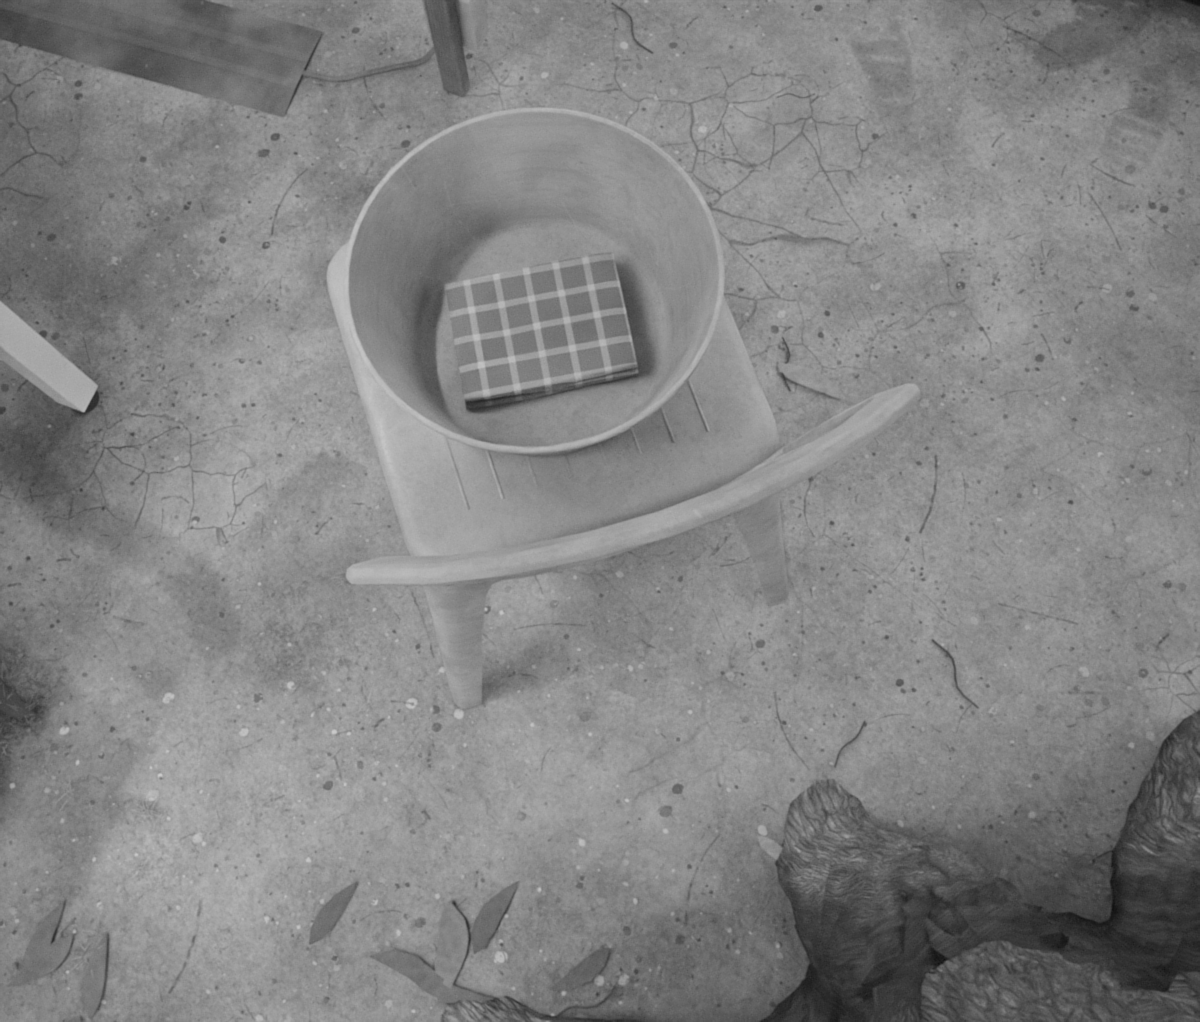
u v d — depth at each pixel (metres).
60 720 1.586
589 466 1.190
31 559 1.647
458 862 1.521
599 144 1.147
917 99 1.793
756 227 1.745
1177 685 1.550
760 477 0.759
